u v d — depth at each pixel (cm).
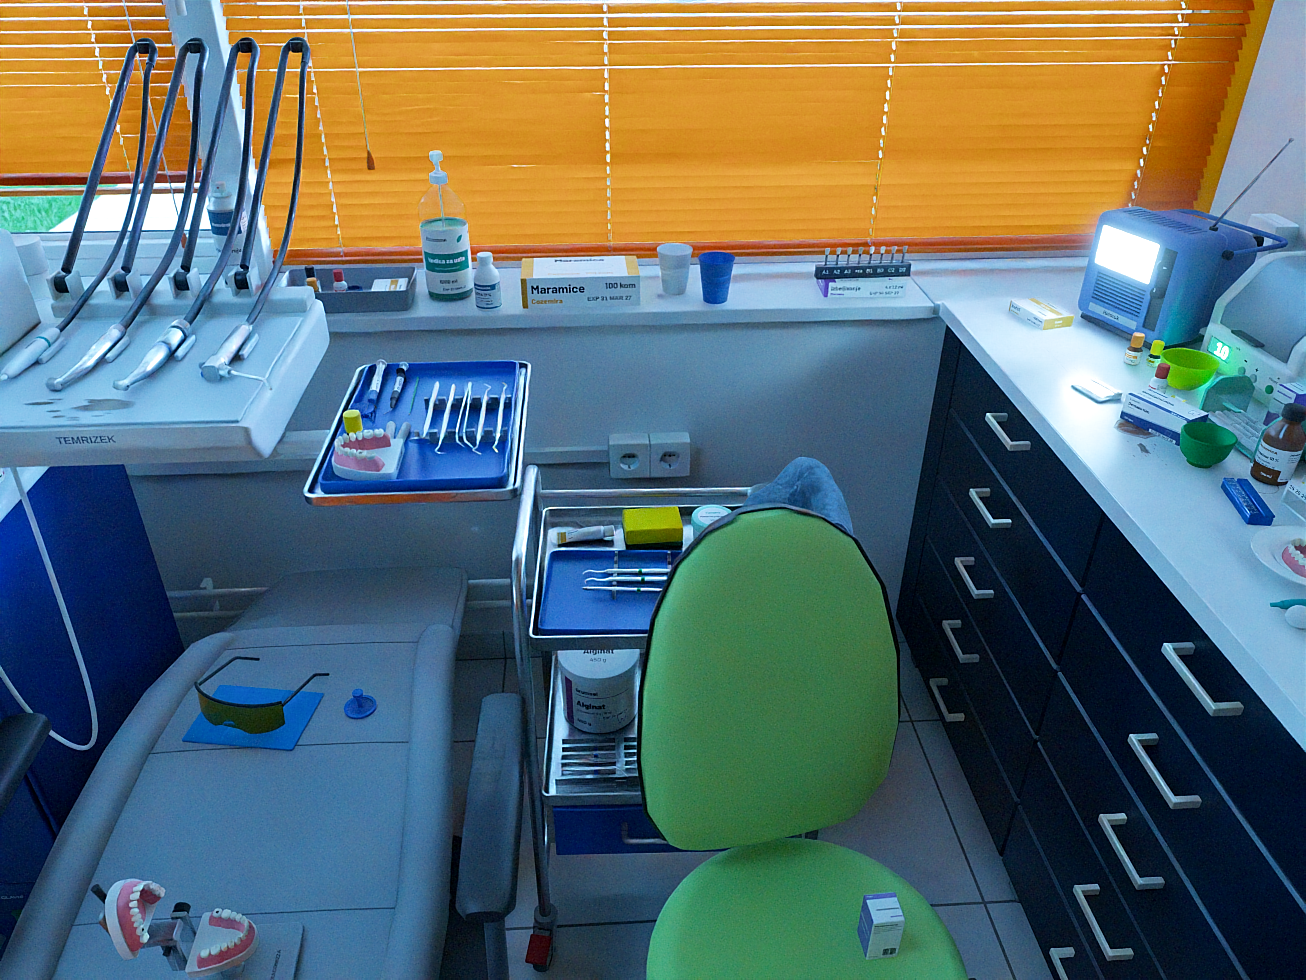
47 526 140.2
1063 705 146.3
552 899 176.7
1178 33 184.2
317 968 114.0
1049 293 193.3
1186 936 117.1
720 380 197.1
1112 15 182.6
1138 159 197.1
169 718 142.4
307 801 131.0
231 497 204.4
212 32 173.0
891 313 188.5
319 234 194.1
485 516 210.8
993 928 172.0
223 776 133.9
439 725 138.7
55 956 114.6
